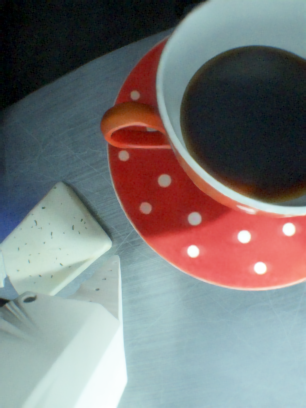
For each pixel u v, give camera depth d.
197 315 0.146
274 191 0.096
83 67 0.166
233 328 0.142
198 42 0.088
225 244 0.132
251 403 0.137
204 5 0.072
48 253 0.156
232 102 0.100
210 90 0.102
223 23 0.084
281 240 0.127
